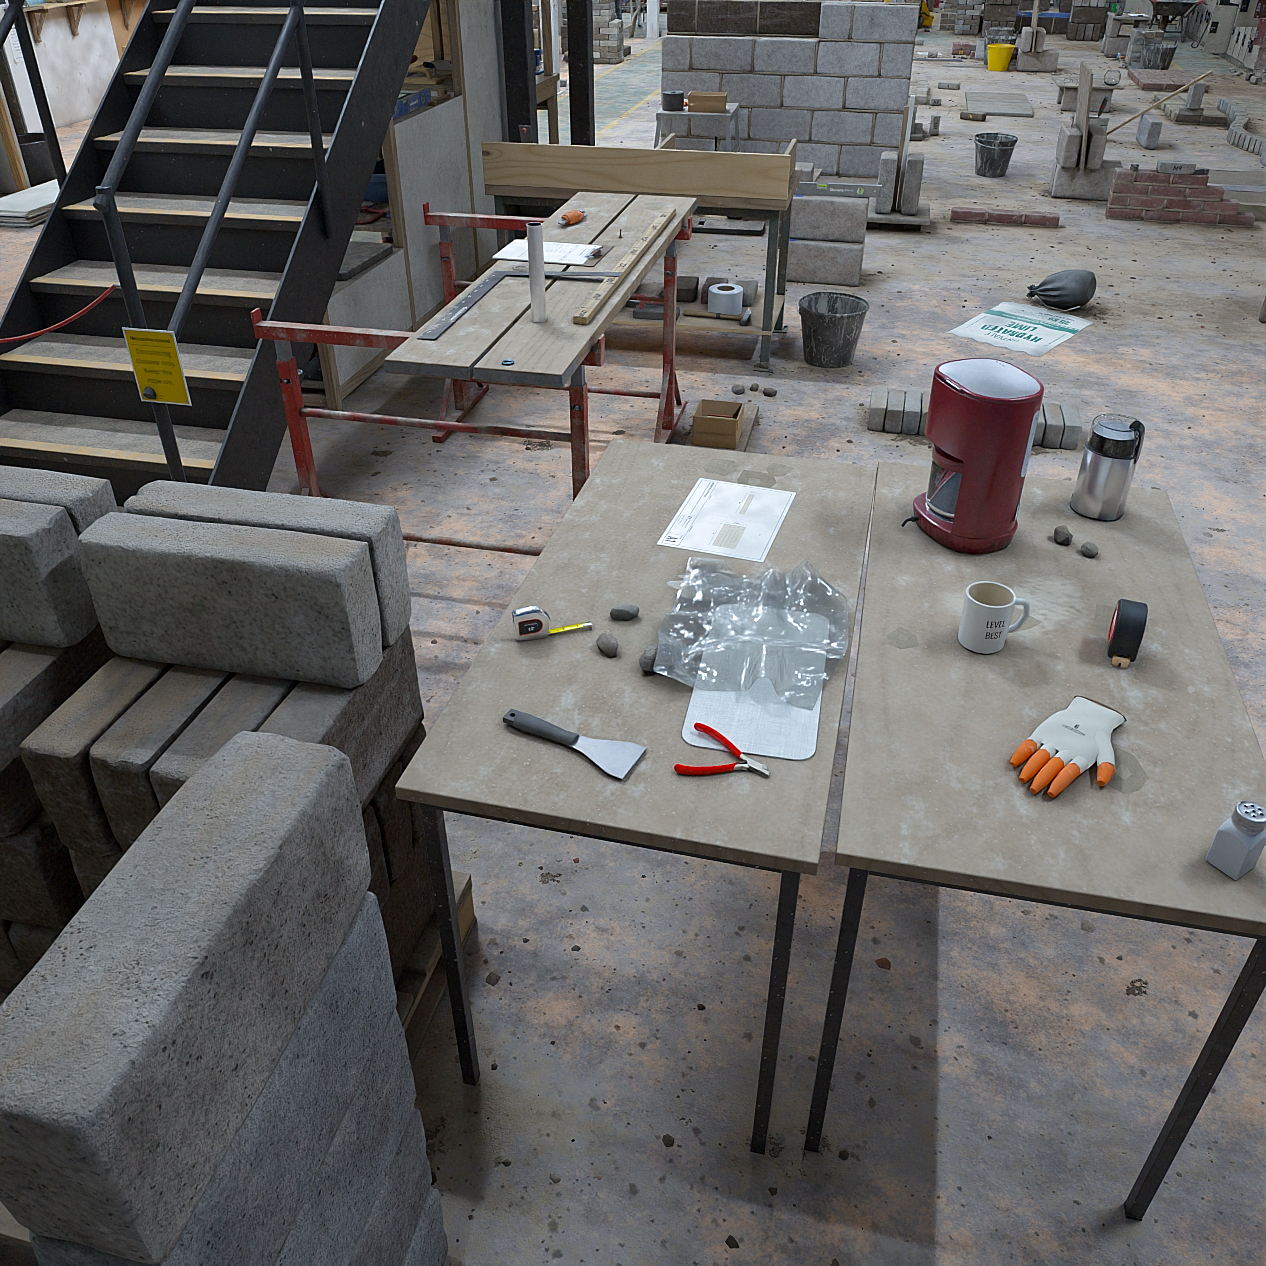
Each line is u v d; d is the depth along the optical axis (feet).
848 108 25.505
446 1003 6.952
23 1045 2.719
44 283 11.887
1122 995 6.972
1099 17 48.859
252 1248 3.447
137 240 12.293
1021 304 18.299
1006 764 5.158
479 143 18.057
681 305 16.535
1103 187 24.182
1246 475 13.069
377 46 12.584
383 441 13.934
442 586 11.065
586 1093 6.430
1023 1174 6.004
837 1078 6.503
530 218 12.910
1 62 30.178
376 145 12.888
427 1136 6.209
